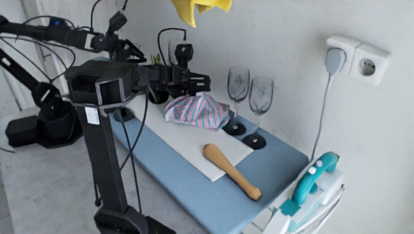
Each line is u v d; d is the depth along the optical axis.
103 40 0.798
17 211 0.701
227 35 0.886
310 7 0.635
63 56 1.296
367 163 0.688
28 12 1.397
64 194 0.752
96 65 0.426
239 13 0.809
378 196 0.699
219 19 0.882
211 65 1.012
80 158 0.866
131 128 0.920
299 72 0.740
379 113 0.611
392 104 0.579
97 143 0.420
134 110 0.996
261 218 1.196
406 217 0.655
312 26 0.653
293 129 0.842
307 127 0.797
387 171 0.651
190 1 0.439
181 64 0.801
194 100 0.936
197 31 0.990
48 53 1.371
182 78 0.722
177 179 0.747
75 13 1.247
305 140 0.823
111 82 0.385
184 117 0.927
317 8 0.622
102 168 0.445
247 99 0.944
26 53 1.606
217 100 1.075
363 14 0.549
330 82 0.618
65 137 0.934
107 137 0.416
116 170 0.453
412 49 0.503
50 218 0.688
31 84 0.857
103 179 0.458
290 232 0.608
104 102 0.390
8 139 0.905
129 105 1.021
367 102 0.624
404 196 0.639
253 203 0.679
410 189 0.619
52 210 0.708
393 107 0.580
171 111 0.943
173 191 0.719
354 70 0.576
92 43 0.797
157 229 0.660
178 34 1.084
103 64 0.429
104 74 0.387
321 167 0.605
